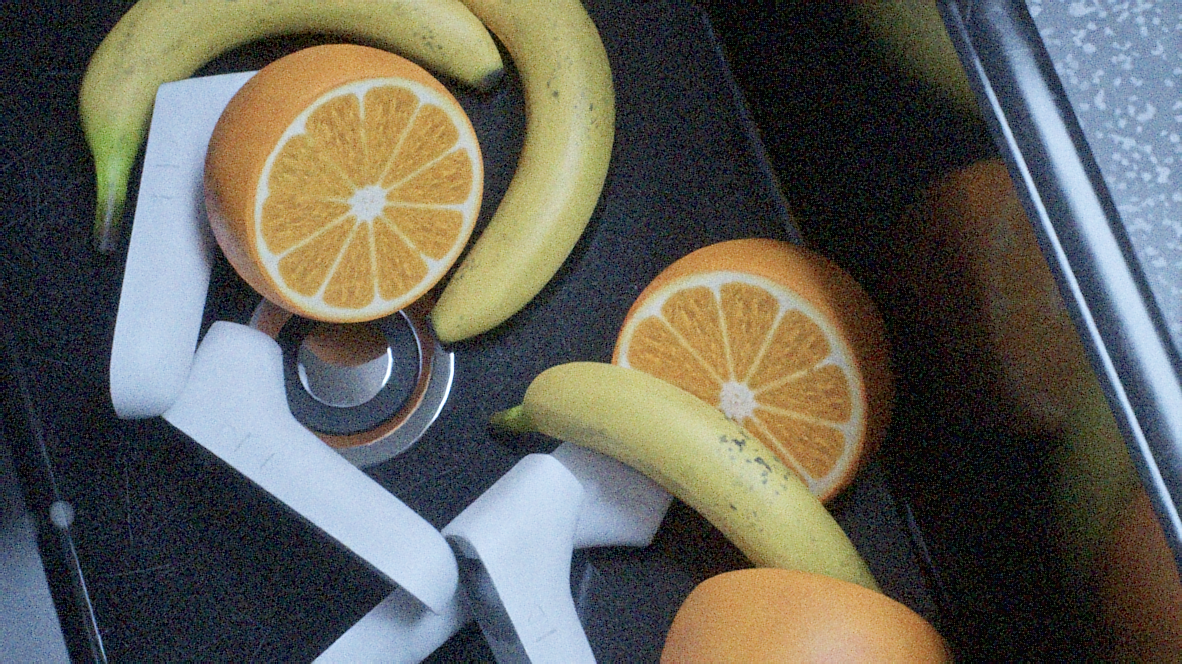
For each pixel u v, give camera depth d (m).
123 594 0.723
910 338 0.675
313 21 0.757
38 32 0.780
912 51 0.587
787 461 0.679
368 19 0.754
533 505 0.660
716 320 0.670
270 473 0.680
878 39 0.612
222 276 0.754
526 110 0.751
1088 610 0.588
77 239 0.758
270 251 0.683
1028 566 0.631
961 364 0.633
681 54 0.779
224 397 0.701
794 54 0.702
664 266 0.757
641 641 0.720
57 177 0.764
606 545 0.711
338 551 0.727
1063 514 0.586
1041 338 0.559
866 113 0.645
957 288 0.614
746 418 0.679
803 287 0.657
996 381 0.606
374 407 0.741
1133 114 0.553
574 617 0.671
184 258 0.706
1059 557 0.601
